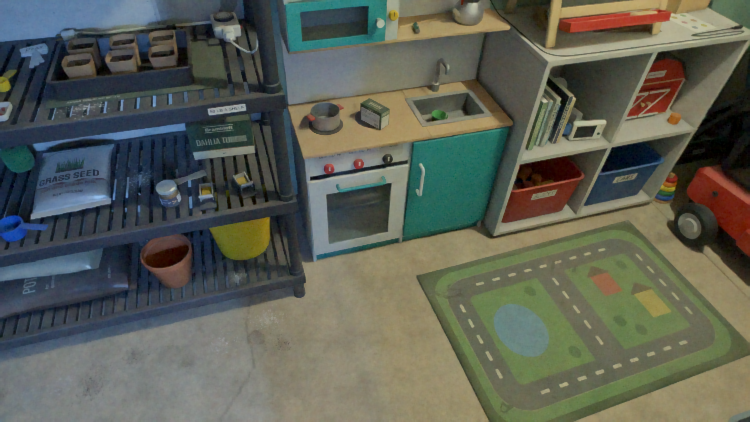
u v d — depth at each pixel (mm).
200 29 1377
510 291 1794
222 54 1278
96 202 1329
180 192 1419
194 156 1515
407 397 1503
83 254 1486
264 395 1495
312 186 1575
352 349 1614
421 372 1563
